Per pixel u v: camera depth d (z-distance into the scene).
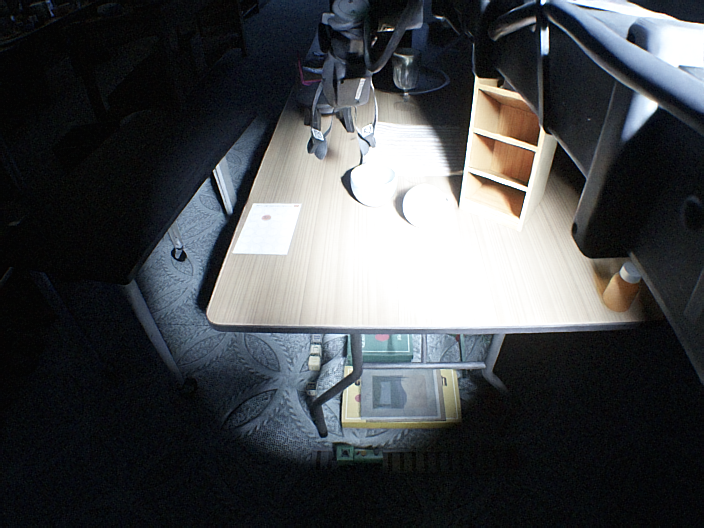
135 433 1.278
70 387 1.401
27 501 1.081
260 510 1.108
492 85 0.720
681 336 0.073
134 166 1.159
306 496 1.137
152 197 1.034
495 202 0.843
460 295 0.679
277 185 0.930
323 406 1.346
